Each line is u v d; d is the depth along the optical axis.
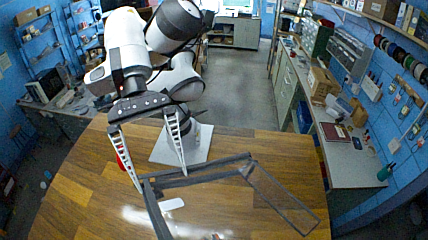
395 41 0.583
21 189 1.199
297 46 2.134
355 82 1.125
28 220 0.950
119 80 0.244
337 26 1.340
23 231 0.815
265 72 3.290
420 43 0.285
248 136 0.883
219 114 2.362
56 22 1.824
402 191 0.505
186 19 0.265
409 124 0.527
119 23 0.243
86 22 2.609
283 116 1.937
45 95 1.174
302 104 1.622
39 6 1.282
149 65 0.272
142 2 1.764
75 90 1.320
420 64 0.366
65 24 2.063
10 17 0.790
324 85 1.095
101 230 0.498
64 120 1.214
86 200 0.580
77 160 0.731
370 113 0.919
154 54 0.326
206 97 2.644
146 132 0.896
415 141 0.471
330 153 0.824
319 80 1.106
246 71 3.290
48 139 1.938
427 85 0.364
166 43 0.302
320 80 1.107
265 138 0.873
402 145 0.572
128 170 0.240
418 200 1.094
